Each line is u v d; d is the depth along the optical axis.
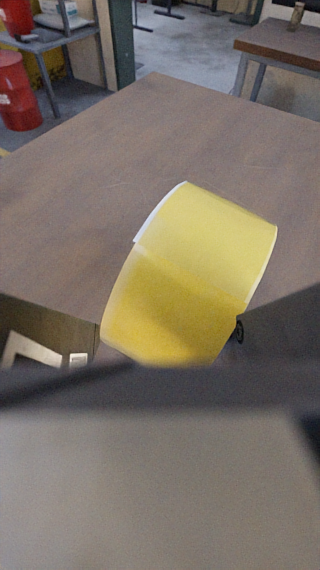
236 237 0.096
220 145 0.399
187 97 0.486
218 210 0.103
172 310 0.091
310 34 1.191
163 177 0.348
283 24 1.260
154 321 0.094
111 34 1.841
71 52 2.124
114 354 0.214
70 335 0.084
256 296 0.252
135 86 0.501
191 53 2.797
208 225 0.097
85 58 2.097
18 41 1.581
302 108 1.570
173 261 0.091
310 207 0.330
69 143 0.381
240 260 0.091
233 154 0.387
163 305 0.092
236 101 0.488
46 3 1.678
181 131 0.416
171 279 0.090
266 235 0.100
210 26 3.414
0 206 0.302
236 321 0.087
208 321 0.089
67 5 1.652
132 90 0.490
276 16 1.331
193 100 0.480
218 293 0.089
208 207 0.102
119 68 2.015
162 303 0.092
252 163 0.377
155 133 0.409
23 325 0.056
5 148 1.651
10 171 0.338
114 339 0.109
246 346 0.076
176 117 0.441
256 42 1.074
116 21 1.785
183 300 0.090
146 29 3.121
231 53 2.866
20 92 1.595
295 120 0.458
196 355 0.094
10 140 1.703
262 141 0.413
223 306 0.088
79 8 1.826
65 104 2.013
